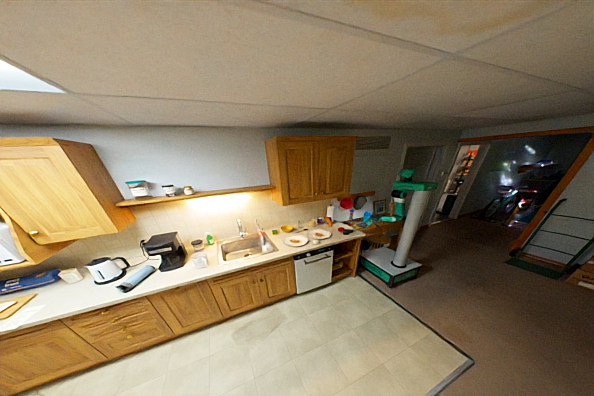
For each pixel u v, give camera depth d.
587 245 1.844
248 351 1.395
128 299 1.110
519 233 3.039
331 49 0.468
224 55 0.469
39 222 1.002
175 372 1.281
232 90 0.702
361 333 1.487
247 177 1.669
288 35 0.406
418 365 1.243
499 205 3.542
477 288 1.897
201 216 1.651
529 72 0.685
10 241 0.962
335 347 1.389
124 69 0.509
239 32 0.388
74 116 0.926
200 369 1.291
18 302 1.081
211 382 1.211
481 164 3.244
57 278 1.289
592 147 1.772
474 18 0.384
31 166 0.894
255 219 1.892
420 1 0.333
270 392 1.142
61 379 1.276
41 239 1.032
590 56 0.584
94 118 0.982
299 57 0.497
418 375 1.187
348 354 1.335
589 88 0.931
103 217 1.103
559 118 1.897
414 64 0.573
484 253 2.519
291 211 2.032
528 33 0.446
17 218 0.955
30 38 0.372
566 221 2.029
